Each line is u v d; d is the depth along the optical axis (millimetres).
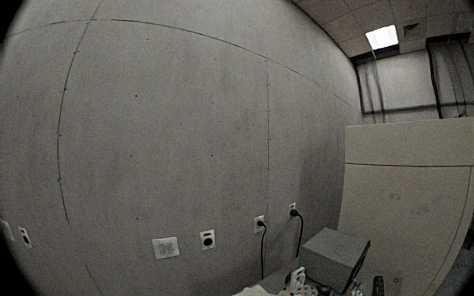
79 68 370
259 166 953
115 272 392
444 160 310
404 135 525
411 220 421
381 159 638
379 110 2262
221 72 818
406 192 485
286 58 1169
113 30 449
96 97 444
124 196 511
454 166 254
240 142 878
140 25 534
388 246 492
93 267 320
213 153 780
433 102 1280
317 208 1392
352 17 1377
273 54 1077
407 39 1262
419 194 416
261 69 995
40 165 238
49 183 267
